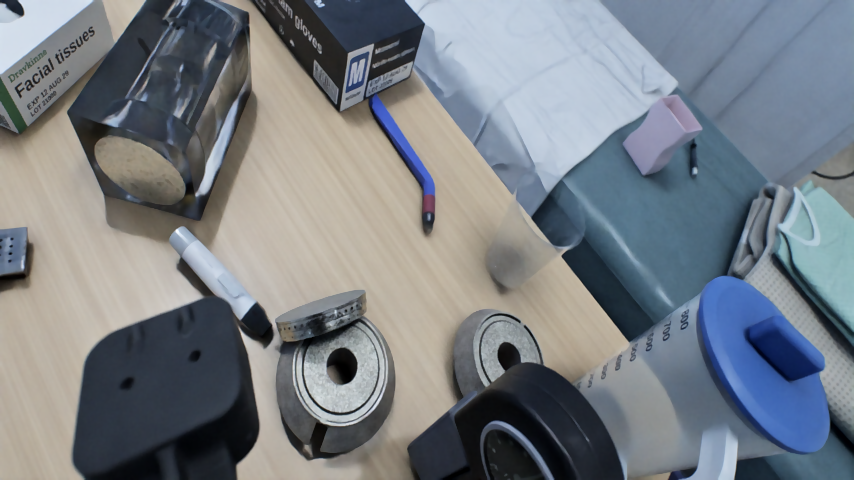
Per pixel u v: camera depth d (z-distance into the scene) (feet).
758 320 0.882
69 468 0.816
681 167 2.888
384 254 1.302
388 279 1.266
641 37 5.109
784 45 4.200
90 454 0.367
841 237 2.503
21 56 1.017
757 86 4.475
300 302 1.135
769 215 2.686
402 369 1.150
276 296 1.119
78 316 0.938
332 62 1.418
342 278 1.213
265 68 1.485
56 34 1.090
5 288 0.914
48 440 0.824
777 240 2.277
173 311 0.479
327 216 1.292
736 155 3.284
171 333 0.458
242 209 1.201
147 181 1.033
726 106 4.743
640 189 2.581
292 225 1.235
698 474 0.797
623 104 2.984
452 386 1.180
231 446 0.425
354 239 1.289
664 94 3.283
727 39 4.511
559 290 1.495
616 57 3.293
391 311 1.220
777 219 2.485
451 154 1.624
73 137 1.123
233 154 1.275
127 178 1.029
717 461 0.776
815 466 2.015
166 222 1.106
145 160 0.978
